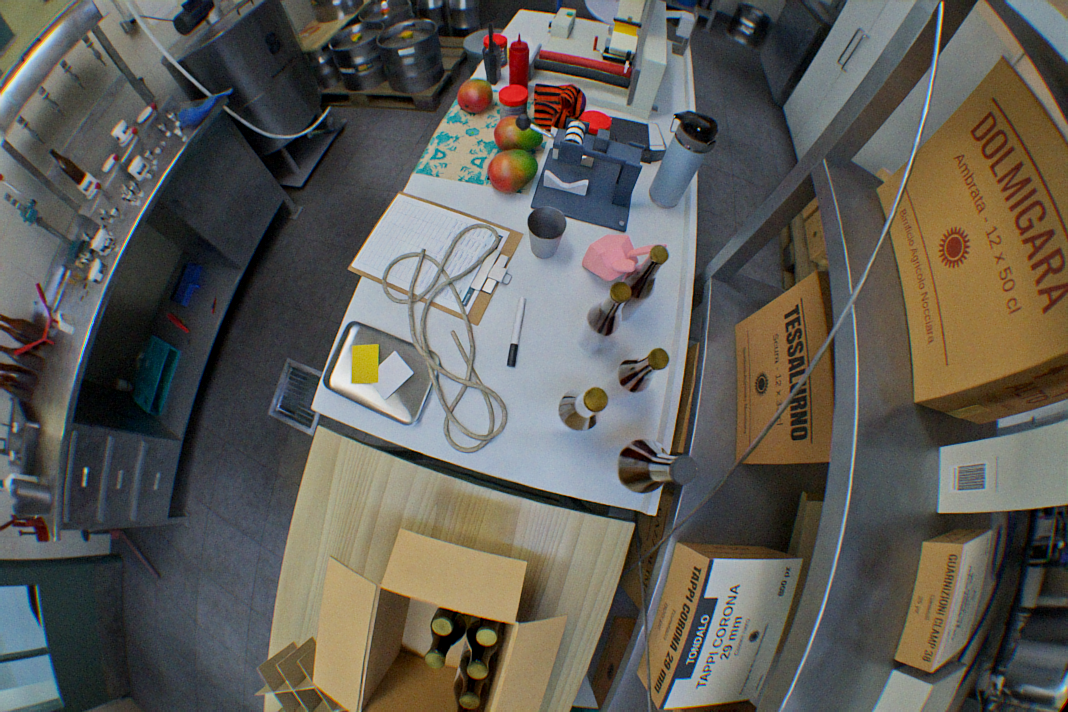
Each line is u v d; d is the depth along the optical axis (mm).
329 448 682
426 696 414
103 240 746
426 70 1894
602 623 573
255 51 1112
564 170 832
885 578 177
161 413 1294
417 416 658
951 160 182
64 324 646
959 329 182
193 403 1505
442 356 698
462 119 906
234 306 1691
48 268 720
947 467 194
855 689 135
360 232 1831
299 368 1590
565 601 591
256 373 1574
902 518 195
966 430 215
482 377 686
